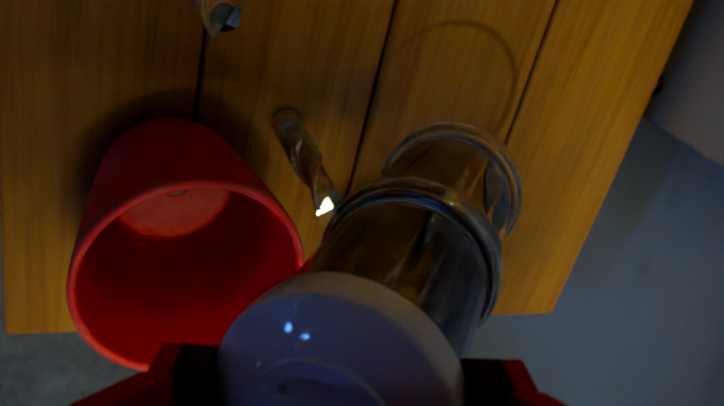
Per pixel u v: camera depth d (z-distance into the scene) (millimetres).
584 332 643
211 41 349
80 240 282
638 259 583
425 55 386
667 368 551
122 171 305
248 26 350
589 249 640
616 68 428
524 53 403
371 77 384
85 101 347
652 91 446
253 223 364
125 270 360
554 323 684
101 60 339
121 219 380
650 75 438
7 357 1536
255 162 393
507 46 398
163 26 338
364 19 365
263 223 350
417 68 389
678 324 542
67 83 340
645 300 575
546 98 425
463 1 375
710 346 513
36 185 364
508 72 407
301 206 418
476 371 155
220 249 381
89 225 282
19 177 359
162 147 316
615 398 603
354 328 136
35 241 381
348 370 136
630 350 589
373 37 372
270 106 377
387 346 135
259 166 395
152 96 356
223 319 349
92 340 306
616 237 608
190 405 153
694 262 529
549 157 451
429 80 395
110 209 277
